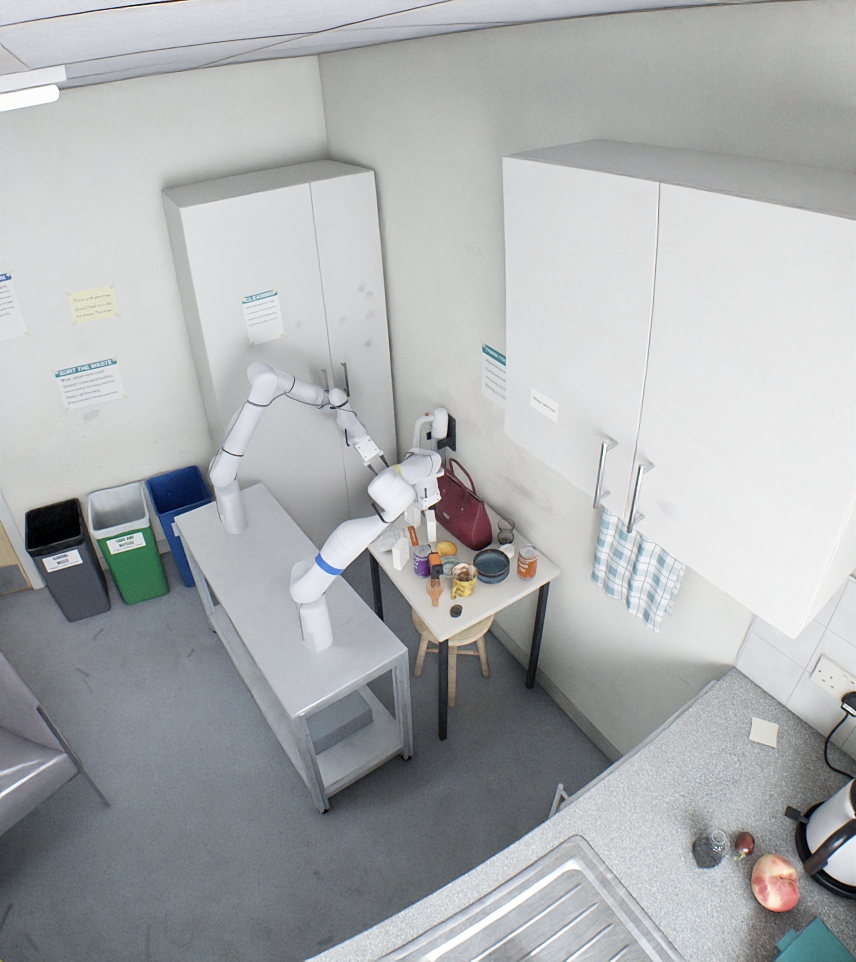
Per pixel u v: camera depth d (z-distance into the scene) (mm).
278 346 2395
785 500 710
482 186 1796
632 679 1466
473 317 1992
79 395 2590
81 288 2501
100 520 2693
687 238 827
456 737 1794
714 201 769
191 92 2520
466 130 1808
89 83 2111
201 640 2361
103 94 2368
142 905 1259
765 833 733
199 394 2840
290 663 1527
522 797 1523
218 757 1794
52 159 2338
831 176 775
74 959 1087
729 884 671
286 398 2464
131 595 2562
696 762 914
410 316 2421
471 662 2115
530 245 1188
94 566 2462
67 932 1160
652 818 829
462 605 1664
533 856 814
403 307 2462
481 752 1717
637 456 996
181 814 1570
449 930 708
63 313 2489
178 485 2846
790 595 702
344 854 1416
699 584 1212
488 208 1792
